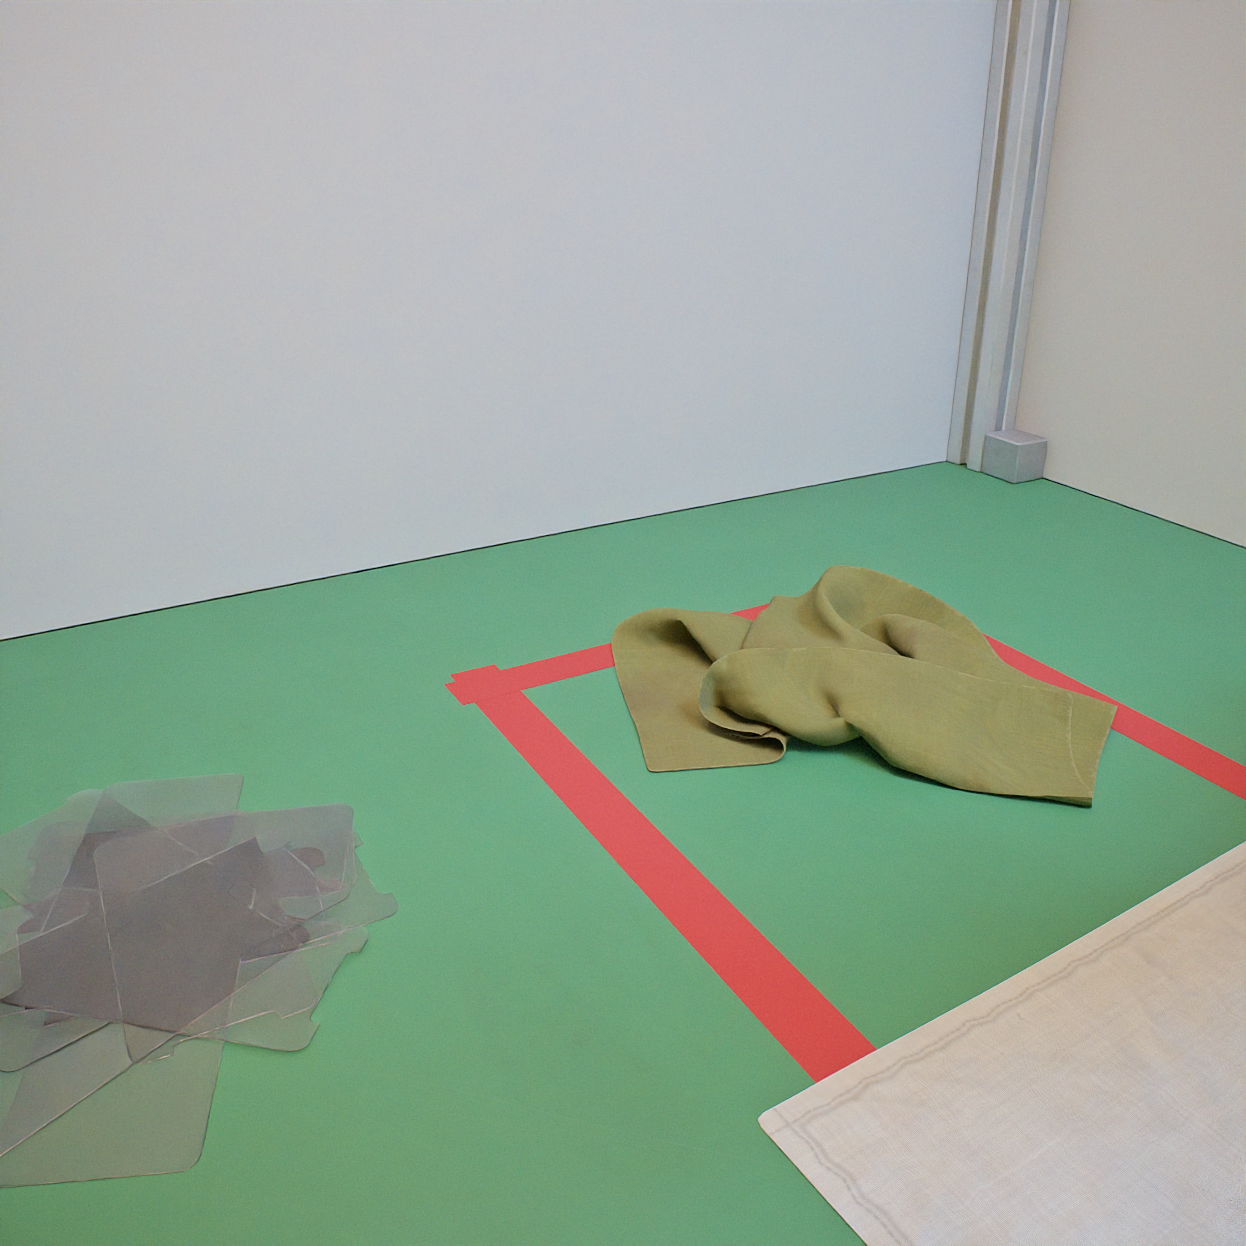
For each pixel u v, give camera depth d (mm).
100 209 605
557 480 813
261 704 591
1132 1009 386
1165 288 819
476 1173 328
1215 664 633
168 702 592
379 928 428
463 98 680
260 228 650
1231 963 406
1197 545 810
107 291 622
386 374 721
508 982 402
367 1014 387
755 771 532
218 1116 345
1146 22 785
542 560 780
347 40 635
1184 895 443
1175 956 410
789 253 840
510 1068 365
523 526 813
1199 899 441
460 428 760
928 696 551
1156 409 848
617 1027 382
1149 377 847
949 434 994
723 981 402
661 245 784
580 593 727
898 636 618
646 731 562
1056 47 843
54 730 564
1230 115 746
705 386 846
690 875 459
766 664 562
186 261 637
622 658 637
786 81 785
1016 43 851
